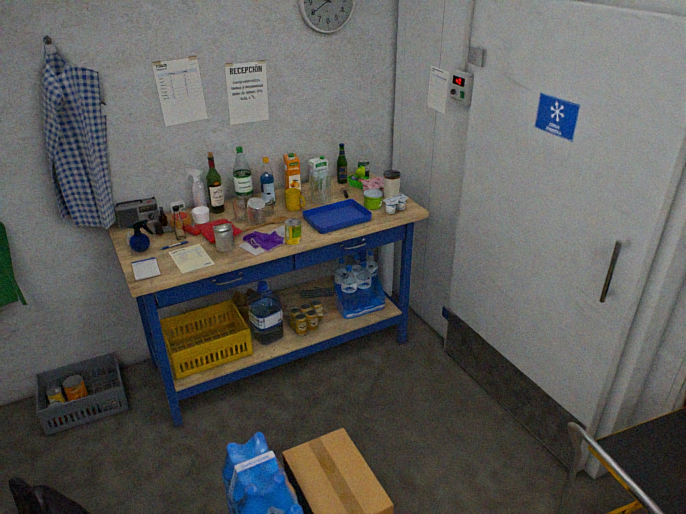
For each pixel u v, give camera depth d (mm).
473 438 2781
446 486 2550
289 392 3059
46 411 2745
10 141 2437
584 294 2246
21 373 2962
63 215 2669
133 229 2770
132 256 2551
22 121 2423
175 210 2592
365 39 3003
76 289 2890
